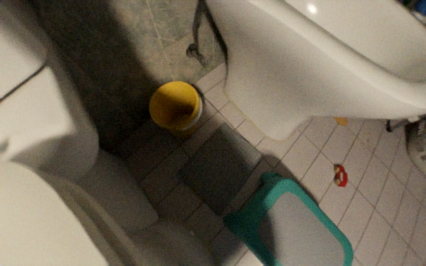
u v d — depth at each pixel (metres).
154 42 0.361
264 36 0.216
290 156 0.524
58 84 0.121
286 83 0.277
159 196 0.458
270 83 0.339
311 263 0.276
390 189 0.496
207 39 0.491
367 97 0.165
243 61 0.365
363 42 0.298
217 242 0.423
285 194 0.323
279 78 0.284
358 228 0.446
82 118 0.125
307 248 0.286
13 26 0.088
